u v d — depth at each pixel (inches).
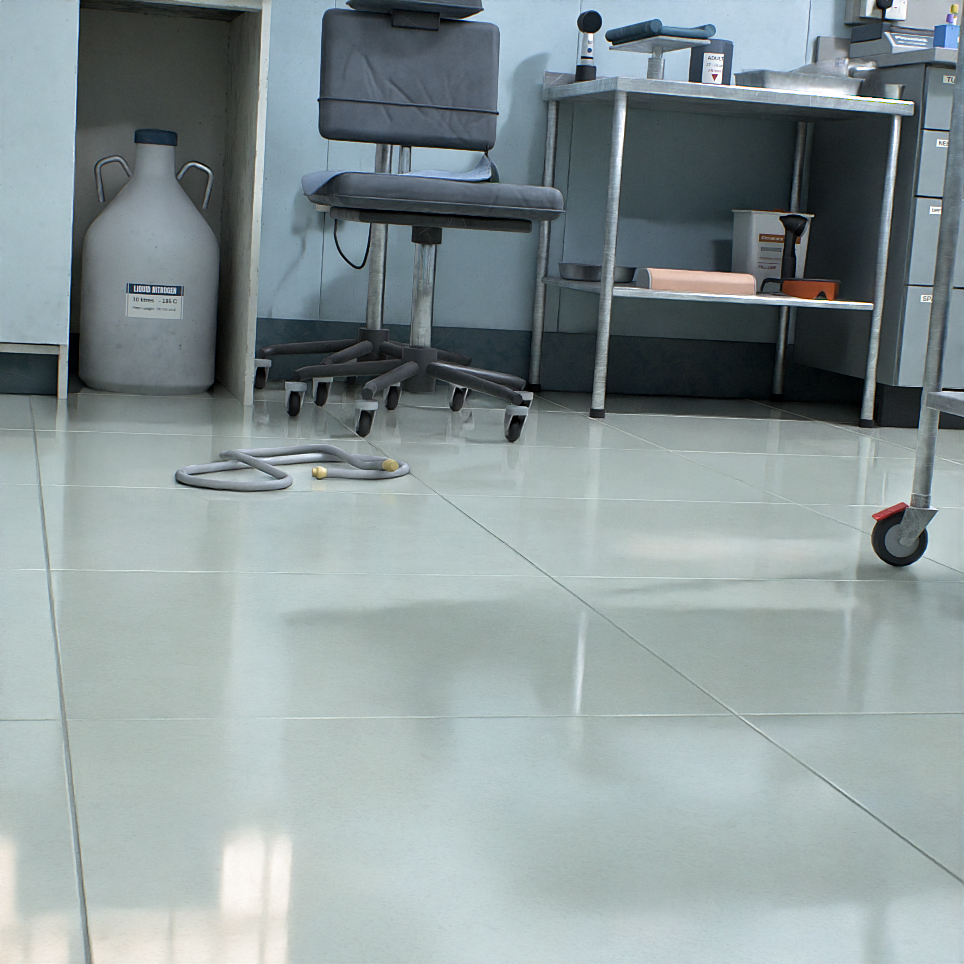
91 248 152.53
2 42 139.80
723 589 87.53
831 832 53.19
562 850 50.17
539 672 69.43
